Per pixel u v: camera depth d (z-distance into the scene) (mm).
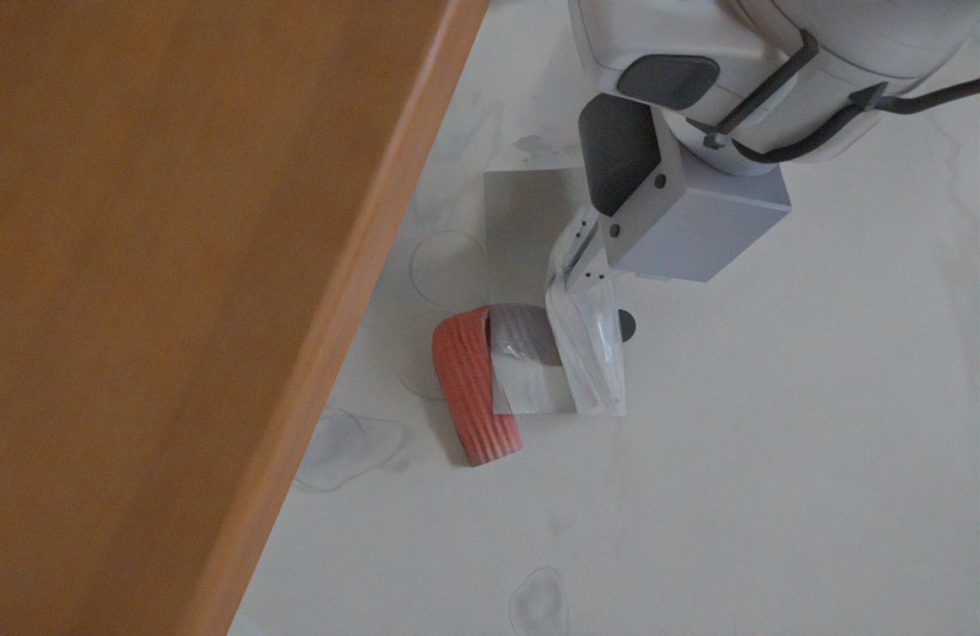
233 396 95
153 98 99
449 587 560
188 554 93
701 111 324
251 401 95
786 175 589
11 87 99
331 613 558
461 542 563
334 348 105
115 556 93
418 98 100
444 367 555
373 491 567
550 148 592
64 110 99
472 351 555
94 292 96
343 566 562
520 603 559
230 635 502
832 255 583
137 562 93
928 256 583
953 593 560
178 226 97
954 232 585
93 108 99
